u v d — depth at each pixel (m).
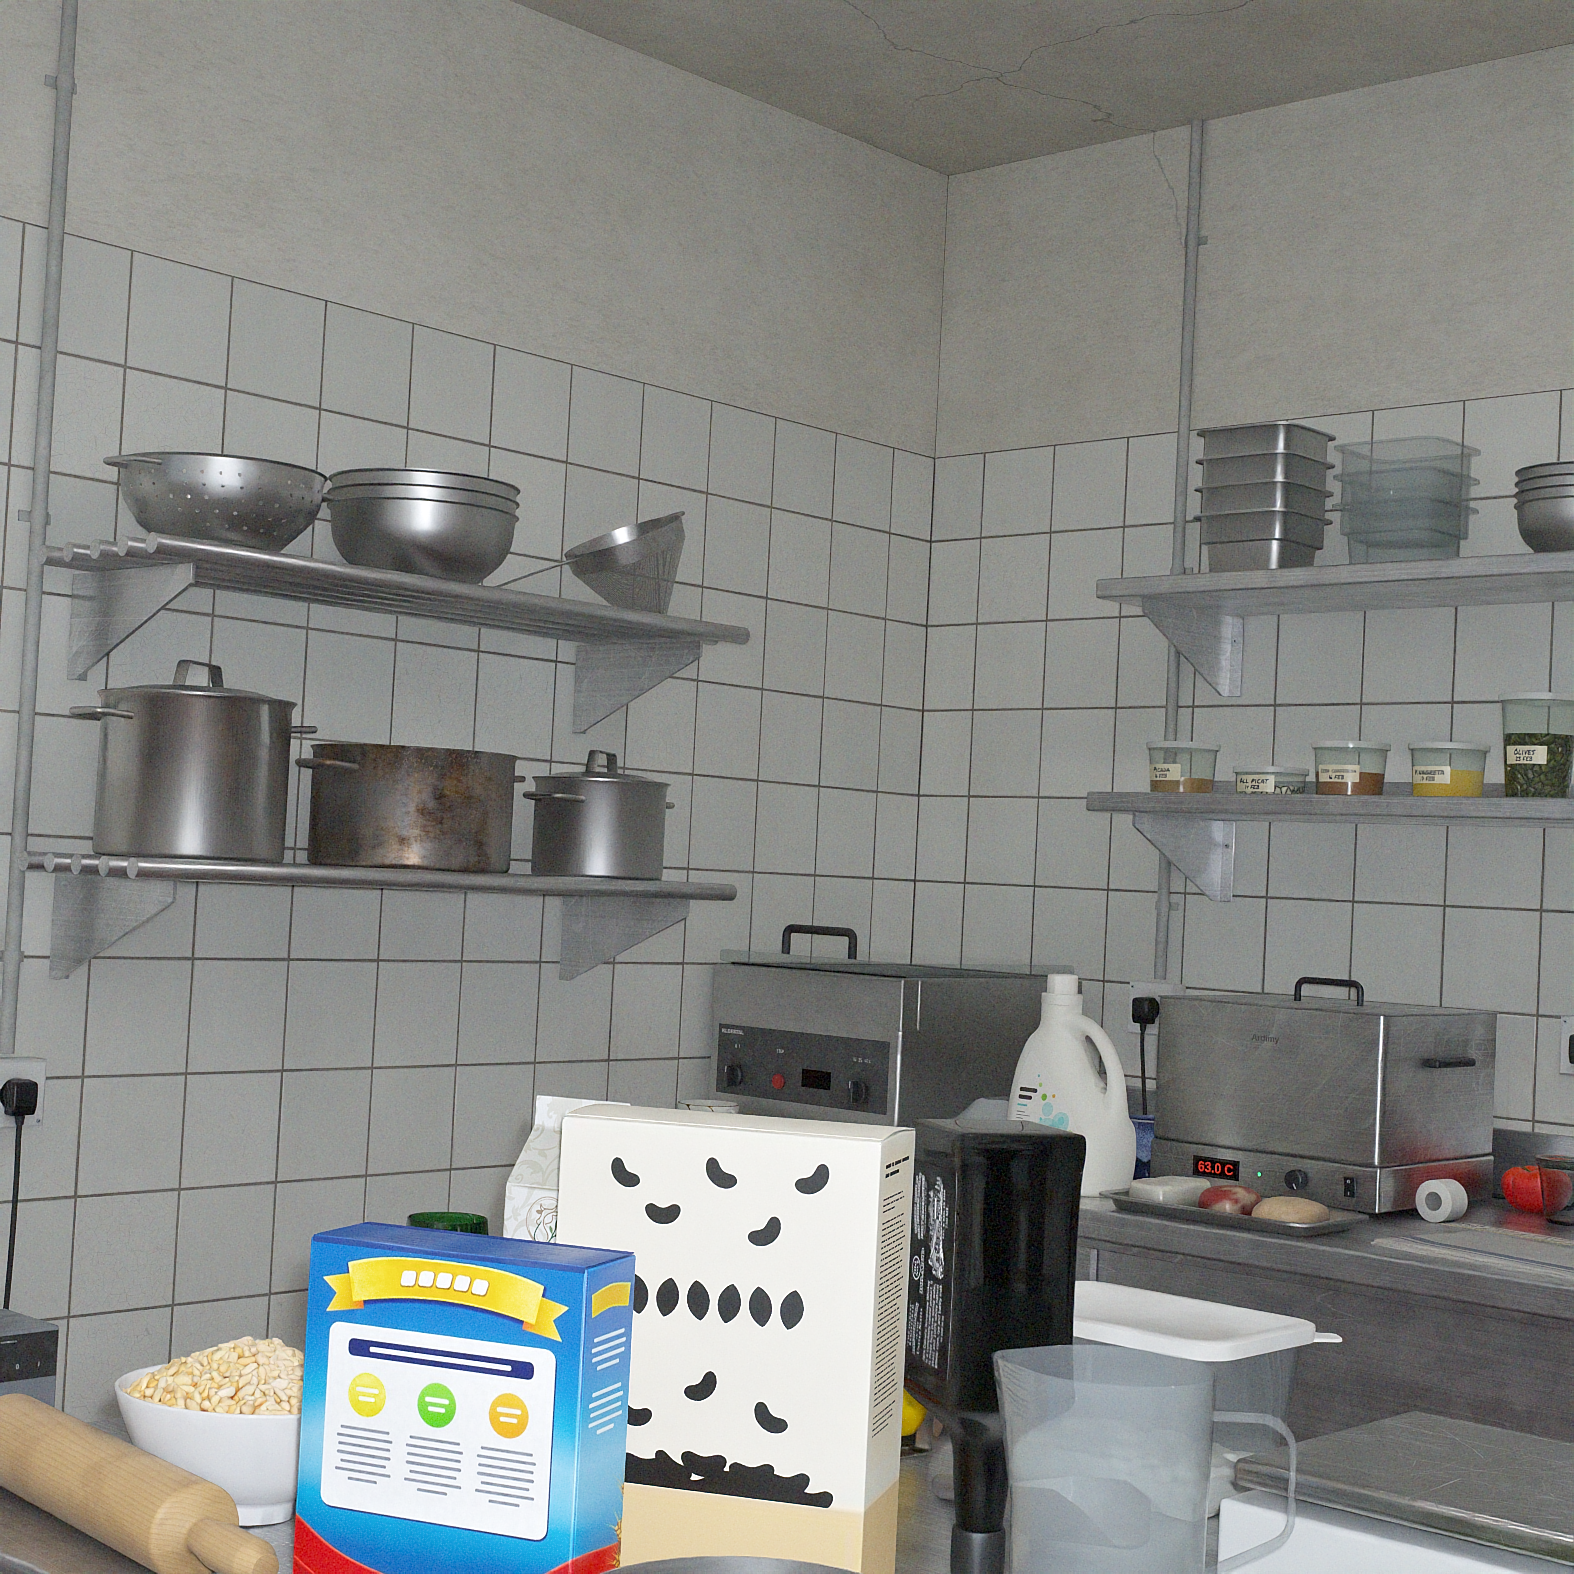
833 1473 1.305
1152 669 3.919
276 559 2.868
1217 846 3.790
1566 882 3.410
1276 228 3.806
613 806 3.365
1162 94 3.792
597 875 3.359
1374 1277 2.808
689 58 3.733
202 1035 3.152
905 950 4.222
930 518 4.259
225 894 3.176
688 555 3.810
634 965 3.733
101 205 3.027
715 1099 3.787
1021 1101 3.292
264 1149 3.227
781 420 3.967
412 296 3.395
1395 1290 2.790
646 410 3.737
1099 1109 3.224
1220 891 3.796
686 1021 3.819
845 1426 1.304
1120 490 3.984
